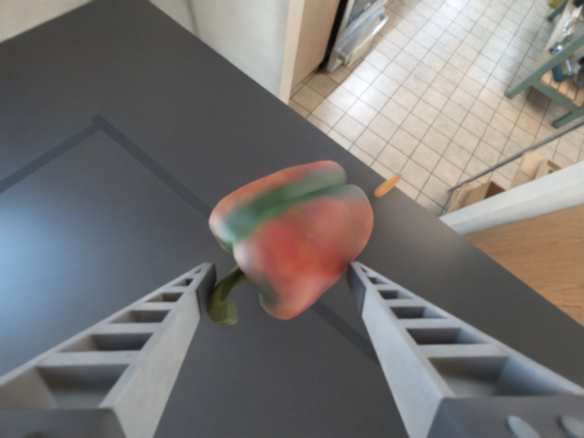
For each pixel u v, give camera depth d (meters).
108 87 0.513
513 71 2.200
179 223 0.444
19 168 0.433
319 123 1.686
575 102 1.845
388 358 0.069
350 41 1.697
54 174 0.439
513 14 2.506
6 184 0.421
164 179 0.466
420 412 0.053
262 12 0.993
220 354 0.387
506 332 0.469
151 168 0.469
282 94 1.341
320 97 1.763
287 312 0.096
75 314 0.376
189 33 0.595
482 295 0.487
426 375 0.051
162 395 0.061
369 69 1.933
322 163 0.126
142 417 0.052
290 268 0.088
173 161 0.481
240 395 0.374
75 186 0.438
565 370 0.462
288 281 0.089
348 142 1.670
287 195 0.108
